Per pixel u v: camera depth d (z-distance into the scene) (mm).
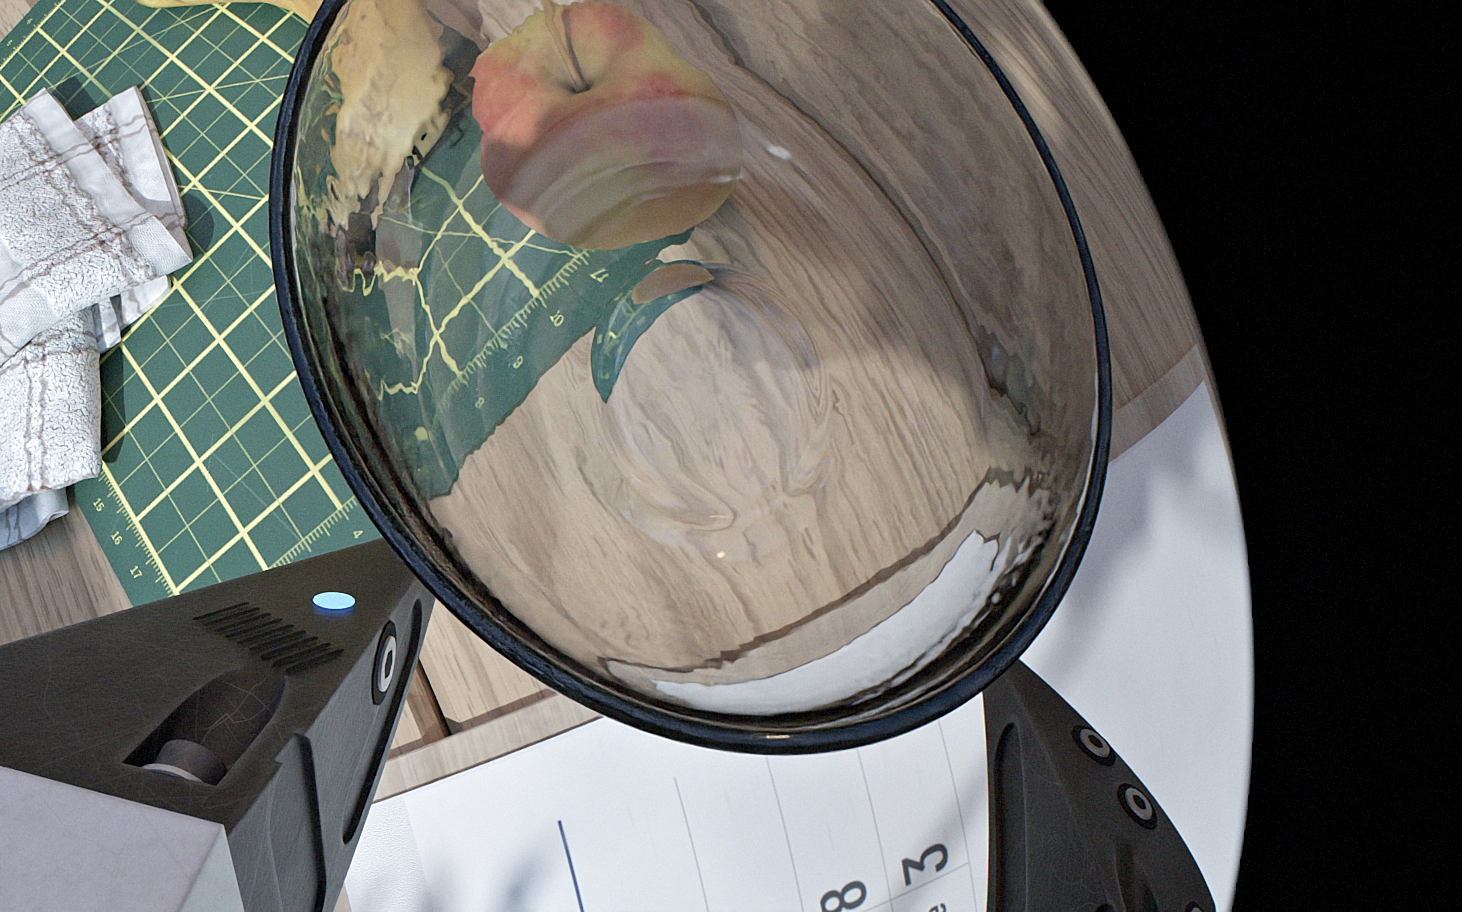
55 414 280
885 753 140
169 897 60
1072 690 105
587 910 184
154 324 277
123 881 61
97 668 87
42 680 86
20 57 329
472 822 204
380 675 91
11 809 68
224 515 257
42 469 281
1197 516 65
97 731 77
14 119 307
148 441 276
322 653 86
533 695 201
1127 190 58
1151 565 83
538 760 195
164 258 261
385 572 101
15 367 288
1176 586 76
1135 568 88
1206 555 63
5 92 333
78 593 294
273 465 248
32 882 63
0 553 317
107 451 286
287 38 248
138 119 281
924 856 131
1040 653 112
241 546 253
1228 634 54
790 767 155
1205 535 62
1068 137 77
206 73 269
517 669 204
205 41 269
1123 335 82
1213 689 62
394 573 101
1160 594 81
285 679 82
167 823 64
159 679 84
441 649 218
